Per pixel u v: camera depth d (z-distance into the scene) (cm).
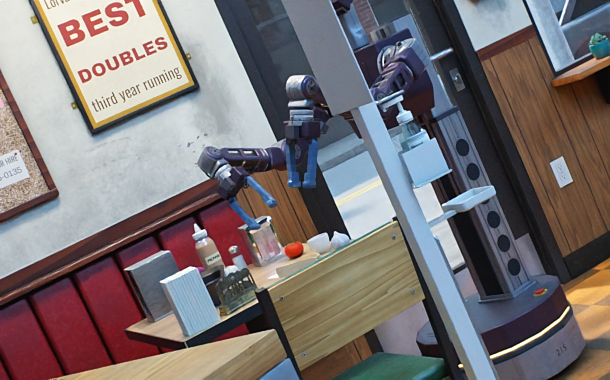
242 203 410.8
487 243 371.9
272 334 120.1
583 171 467.3
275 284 243.7
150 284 325.0
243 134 412.5
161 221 386.5
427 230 222.6
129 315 381.4
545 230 459.0
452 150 368.0
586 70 446.7
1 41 382.0
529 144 458.2
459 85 454.3
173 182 401.5
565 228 462.3
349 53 210.8
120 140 395.3
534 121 459.8
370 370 286.5
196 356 124.5
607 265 459.9
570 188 464.4
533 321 352.4
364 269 252.3
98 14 393.7
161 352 385.4
